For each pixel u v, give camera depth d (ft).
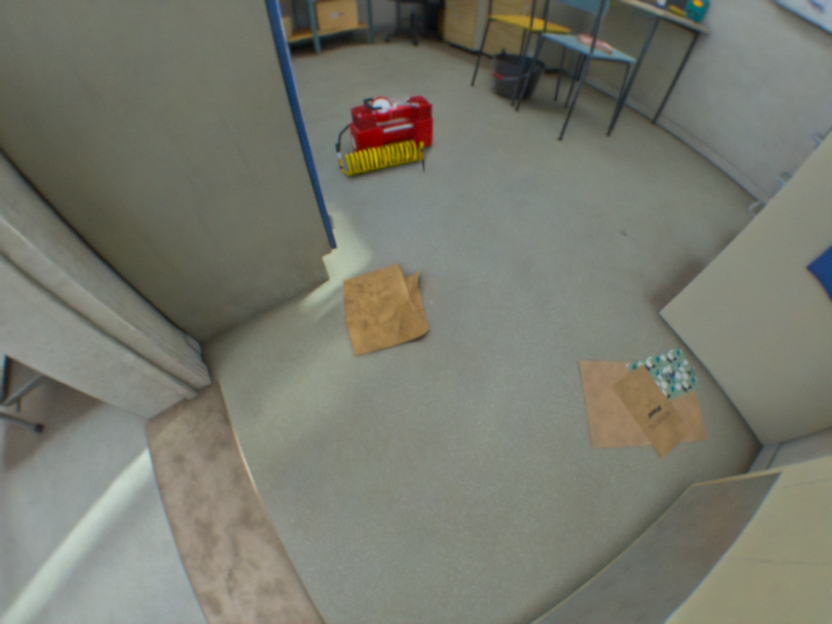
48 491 1.863
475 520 2.177
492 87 5.663
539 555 2.074
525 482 2.314
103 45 0.725
